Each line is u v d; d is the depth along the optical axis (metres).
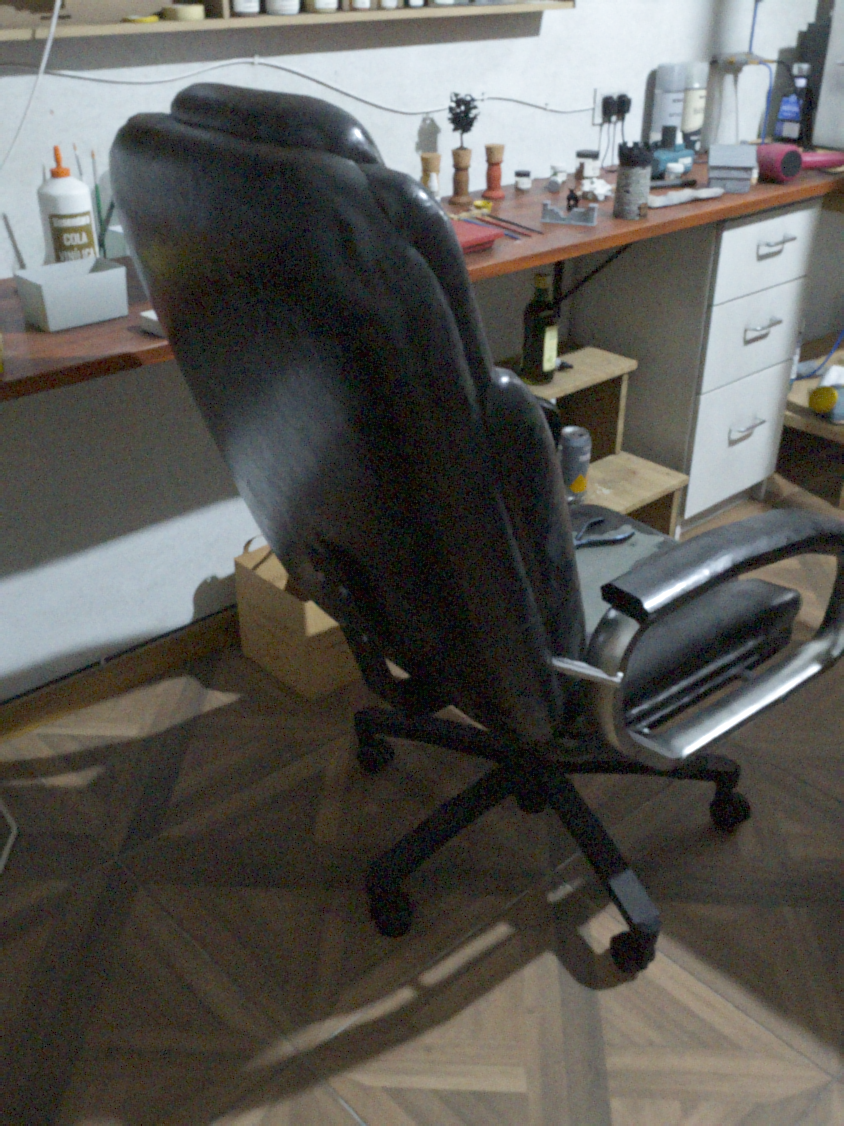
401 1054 1.427
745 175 2.224
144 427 1.941
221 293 1.058
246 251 0.976
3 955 1.564
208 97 1.011
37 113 1.620
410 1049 1.434
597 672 1.163
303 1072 1.404
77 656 2.025
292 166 0.897
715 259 2.279
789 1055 1.428
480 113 2.200
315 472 1.145
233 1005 1.492
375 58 1.984
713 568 1.182
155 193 1.066
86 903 1.648
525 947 1.579
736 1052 1.431
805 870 1.711
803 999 1.503
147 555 2.048
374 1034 1.453
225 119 0.986
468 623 1.117
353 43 1.941
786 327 2.558
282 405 1.105
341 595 1.303
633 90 2.481
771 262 2.409
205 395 1.268
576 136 2.411
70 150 1.673
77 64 1.633
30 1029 1.458
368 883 1.550
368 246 0.864
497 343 2.485
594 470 2.462
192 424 2.008
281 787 1.873
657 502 2.486
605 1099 1.373
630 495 2.353
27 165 1.638
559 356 2.461
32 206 1.666
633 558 1.610
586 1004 1.495
